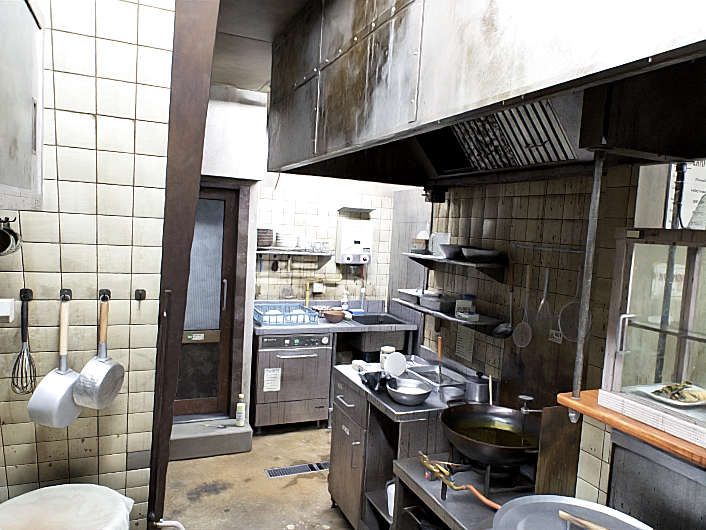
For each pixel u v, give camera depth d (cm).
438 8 110.2
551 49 80.0
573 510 151.8
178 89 144.4
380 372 236.7
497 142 214.0
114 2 130.7
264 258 418.8
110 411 188.0
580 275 195.2
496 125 206.8
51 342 167.6
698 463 104.1
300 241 414.5
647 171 159.7
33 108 111.3
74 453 191.1
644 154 136.1
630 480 160.8
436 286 286.6
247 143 333.5
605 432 167.3
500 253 237.7
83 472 196.7
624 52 68.0
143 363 183.4
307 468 328.3
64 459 191.1
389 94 130.4
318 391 382.3
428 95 113.1
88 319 168.3
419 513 221.2
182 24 137.3
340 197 440.3
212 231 355.5
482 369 247.9
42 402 153.2
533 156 203.4
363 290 421.2
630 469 160.9
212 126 323.7
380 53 135.7
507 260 232.3
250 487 298.4
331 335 382.3
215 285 360.0
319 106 179.4
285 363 369.7
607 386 129.6
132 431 195.7
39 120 118.2
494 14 92.9
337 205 439.8
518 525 141.9
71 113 138.9
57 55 131.7
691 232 110.7
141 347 180.1
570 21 76.6
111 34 133.7
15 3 93.0
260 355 361.6
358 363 270.6
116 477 203.6
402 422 213.2
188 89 145.3
